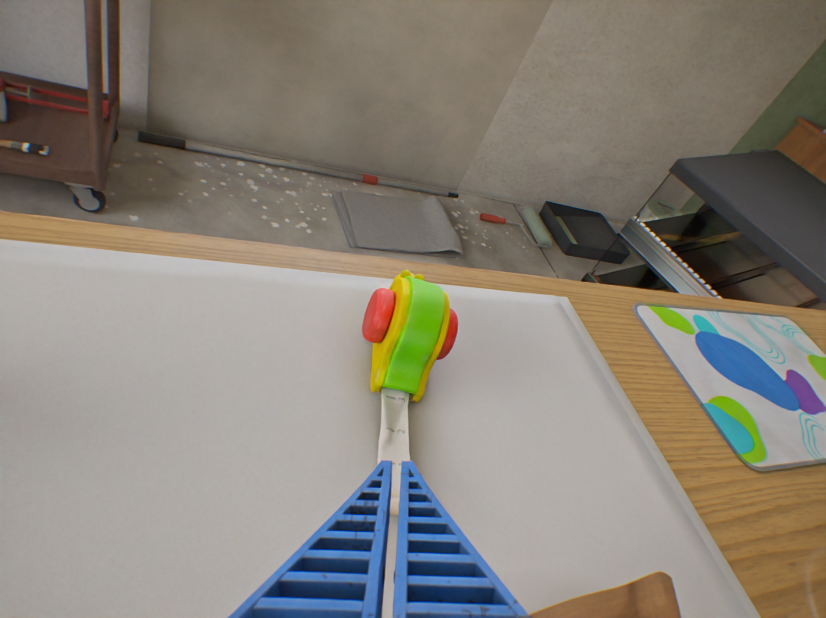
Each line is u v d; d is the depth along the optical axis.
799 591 0.393
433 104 1.937
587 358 0.493
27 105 1.431
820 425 0.564
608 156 2.337
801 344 0.685
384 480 0.167
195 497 0.279
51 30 1.476
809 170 2.323
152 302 0.355
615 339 0.534
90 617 0.229
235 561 0.265
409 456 0.340
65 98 1.513
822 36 2.143
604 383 0.476
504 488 0.357
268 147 1.902
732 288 1.712
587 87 2.046
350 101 1.849
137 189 1.551
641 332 0.562
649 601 0.293
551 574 0.326
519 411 0.412
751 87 2.248
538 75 1.956
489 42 1.816
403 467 0.179
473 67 1.869
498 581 0.113
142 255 0.380
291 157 1.954
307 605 0.103
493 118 2.046
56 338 0.312
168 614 0.240
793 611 0.378
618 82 2.064
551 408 0.428
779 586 0.389
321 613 0.102
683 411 0.493
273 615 0.103
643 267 2.128
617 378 0.490
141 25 1.521
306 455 0.320
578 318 0.535
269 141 1.885
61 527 0.248
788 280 1.844
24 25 1.452
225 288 0.387
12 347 0.298
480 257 1.988
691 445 0.463
